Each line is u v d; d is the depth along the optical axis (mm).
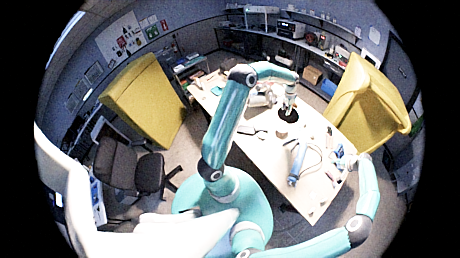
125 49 1865
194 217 456
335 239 120
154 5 1464
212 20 2747
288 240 961
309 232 944
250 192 538
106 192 1538
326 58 1240
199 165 426
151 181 1077
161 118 1621
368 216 92
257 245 320
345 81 855
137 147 2014
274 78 393
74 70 870
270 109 1020
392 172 654
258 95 888
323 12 935
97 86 1814
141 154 1910
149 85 1288
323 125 856
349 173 1170
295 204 613
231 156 1663
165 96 1615
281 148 826
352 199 957
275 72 378
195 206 532
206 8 2331
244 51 2779
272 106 1035
